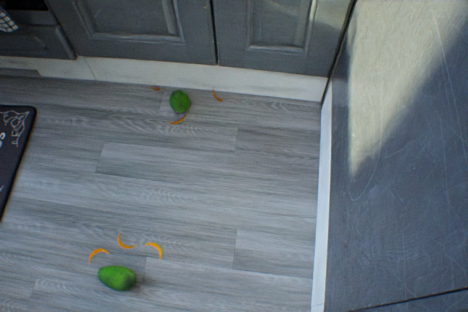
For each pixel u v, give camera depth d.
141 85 1.079
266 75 0.972
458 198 0.256
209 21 0.786
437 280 0.270
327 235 0.743
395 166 0.398
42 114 1.039
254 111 1.035
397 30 0.431
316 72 0.889
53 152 0.984
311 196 0.926
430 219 0.297
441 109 0.298
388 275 0.376
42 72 1.080
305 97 1.037
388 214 0.402
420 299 0.297
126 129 1.013
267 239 0.879
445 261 0.262
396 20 0.437
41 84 1.087
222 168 0.961
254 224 0.896
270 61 0.876
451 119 0.279
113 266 0.810
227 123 1.019
